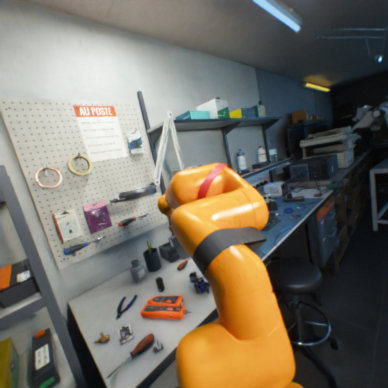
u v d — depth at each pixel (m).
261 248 0.989
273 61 1.977
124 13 0.995
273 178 2.263
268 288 0.258
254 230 0.324
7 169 0.787
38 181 0.808
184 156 1.389
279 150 2.374
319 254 1.572
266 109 2.175
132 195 0.785
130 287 0.912
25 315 0.543
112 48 1.065
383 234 2.457
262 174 2.100
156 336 0.613
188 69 1.423
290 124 2.598
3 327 0.515
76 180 0.928
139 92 1.134
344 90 4.089
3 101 0.766
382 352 1.221
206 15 1.134
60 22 0.909
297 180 2.096
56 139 0.878
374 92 3.782
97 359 0.580
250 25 1.316
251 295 0.245
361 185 3.126
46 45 0.874
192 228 0.275
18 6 0.813
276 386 0.228
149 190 0.814
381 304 1.537
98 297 0.891
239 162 1.662
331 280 1.898
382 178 3.612
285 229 1.120
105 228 0.980
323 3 1.254
